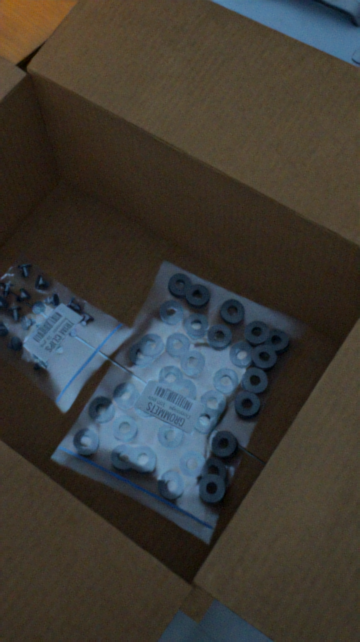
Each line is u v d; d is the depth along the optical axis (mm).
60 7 1025
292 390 819
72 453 788
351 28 925
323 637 520
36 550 564
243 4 956
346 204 694
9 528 572
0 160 845
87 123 820
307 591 538
